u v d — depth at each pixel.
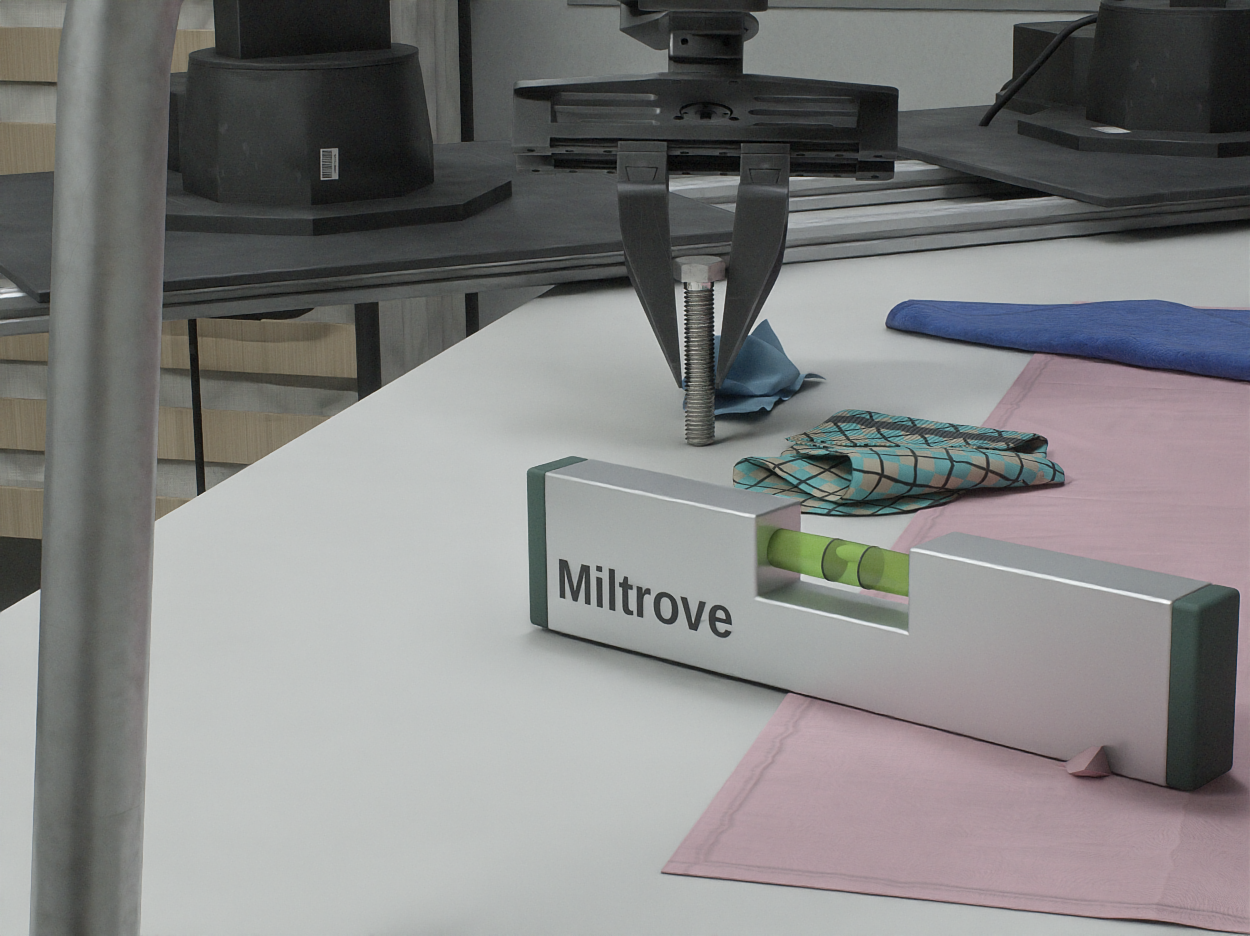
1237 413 1.111
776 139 1.070
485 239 1.383
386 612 0.869
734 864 0.666
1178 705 0.701
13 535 3.010
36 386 2.969
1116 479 1.013
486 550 0.936
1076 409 1.121
